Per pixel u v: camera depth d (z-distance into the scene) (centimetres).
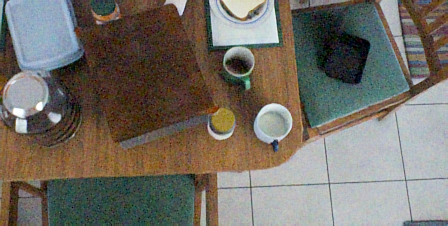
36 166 126.9
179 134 131.9
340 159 210.9
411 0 166.3
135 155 129.5
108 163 128.4
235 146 132.1
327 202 205.5
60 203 152.7
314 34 174.3
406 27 229.6
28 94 108.3
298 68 171.0
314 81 169.7
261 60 139.4
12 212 131.7
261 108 135.5
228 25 139.1
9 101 107.6
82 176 127.2
